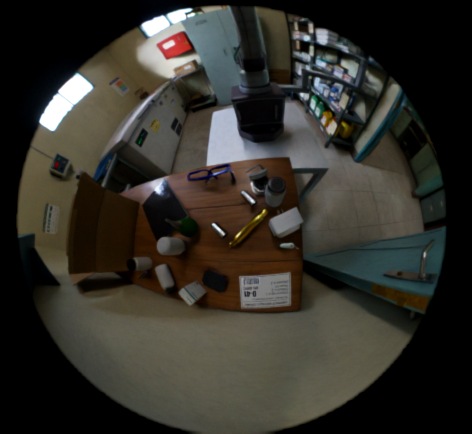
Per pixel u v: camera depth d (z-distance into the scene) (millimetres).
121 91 749
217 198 403
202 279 344
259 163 393
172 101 1320
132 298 306
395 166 701
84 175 228
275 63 880
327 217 978
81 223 216
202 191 423
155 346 133
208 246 379
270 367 104
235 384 74
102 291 260
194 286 332
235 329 235
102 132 811
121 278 464
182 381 68
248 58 141
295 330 199
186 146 1582
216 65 839
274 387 59
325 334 148
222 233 329
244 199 344
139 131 877
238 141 515
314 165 410
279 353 136
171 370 86
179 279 380
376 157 854
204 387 64
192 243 394
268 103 315
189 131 1662
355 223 877
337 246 899
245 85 271
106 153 786
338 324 161
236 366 115
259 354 143
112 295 268
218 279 333
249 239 354
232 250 359
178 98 1442
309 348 126
